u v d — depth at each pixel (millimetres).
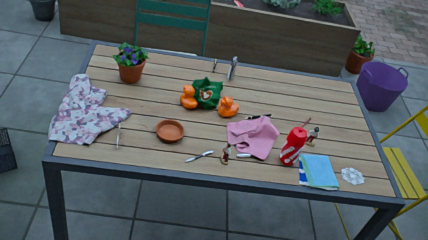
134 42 2374
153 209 2205
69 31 3234
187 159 1551
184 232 2134
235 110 1760
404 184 2033
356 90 2095
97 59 1912
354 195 1563
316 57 3303
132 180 2324
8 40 3079
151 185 2320
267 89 1969
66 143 1507
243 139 1643
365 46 3569
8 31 3164
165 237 2094
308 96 1985
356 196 1561
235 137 1673
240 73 2029
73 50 3127
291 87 2016
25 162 2287
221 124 1729
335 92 2049
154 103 1754
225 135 1685
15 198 2110
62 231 1749
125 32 3219
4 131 2275
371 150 1773
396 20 4565
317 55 3289
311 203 2424
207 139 1655
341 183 1597
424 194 2006
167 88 1845
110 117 1633
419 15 4777
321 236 2263
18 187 2161
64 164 1443
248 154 1609
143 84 1836
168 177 1483
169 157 1543
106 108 1666
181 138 1628
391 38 4210
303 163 1628
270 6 3260
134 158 1510
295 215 2339
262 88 1968
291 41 3211
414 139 3045
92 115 1599
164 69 1945
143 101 1751
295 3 3167
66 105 1641
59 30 3288
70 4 3073
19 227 1999
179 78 1914
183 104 1752
